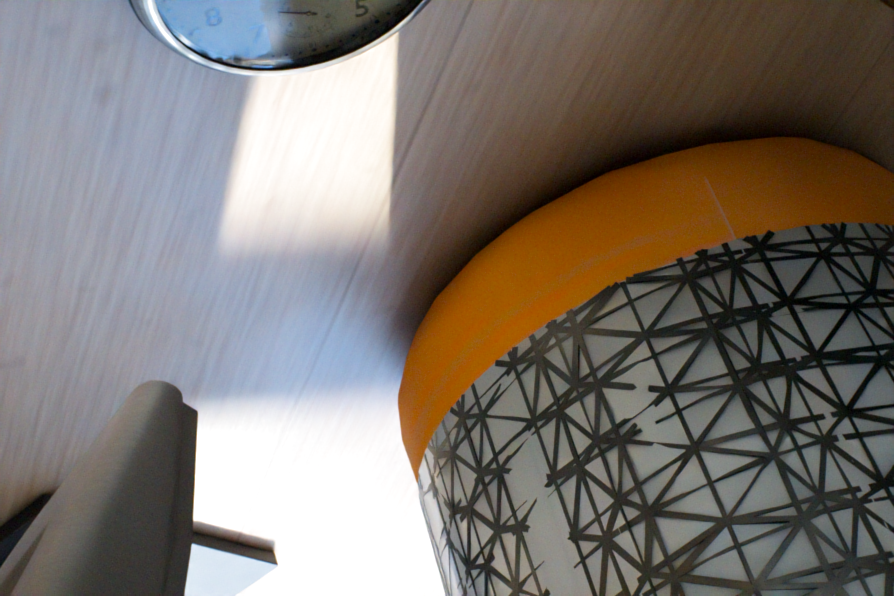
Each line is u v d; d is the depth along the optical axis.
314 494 0.412
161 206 0.314
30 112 0.286
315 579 0.447
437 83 0.310
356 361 0.373
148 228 0.318
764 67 0.334
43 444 0.362
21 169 0.296
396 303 0.360
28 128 0.288
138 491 0.082
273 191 0.320
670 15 0.314
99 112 0.290
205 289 0.337
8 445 0.359
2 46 0.273
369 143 0.317
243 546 0.420
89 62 0.281
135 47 0.281
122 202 0.310
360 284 0.351
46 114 0.287
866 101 0.353
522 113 0.323
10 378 0.341
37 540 0.084
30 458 0.365
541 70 0.315
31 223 0.307
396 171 0.326
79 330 0.335
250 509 0.409
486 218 0.346
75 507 0.079
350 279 0.349
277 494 0.407
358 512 0.425
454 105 0.316
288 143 0.311
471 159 0.330
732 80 0.334
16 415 0.351
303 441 0.392
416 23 0.296
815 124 0.354
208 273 0.333
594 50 0.315
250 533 0.418
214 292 0.339
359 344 0.368
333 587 0.453
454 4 0.295
